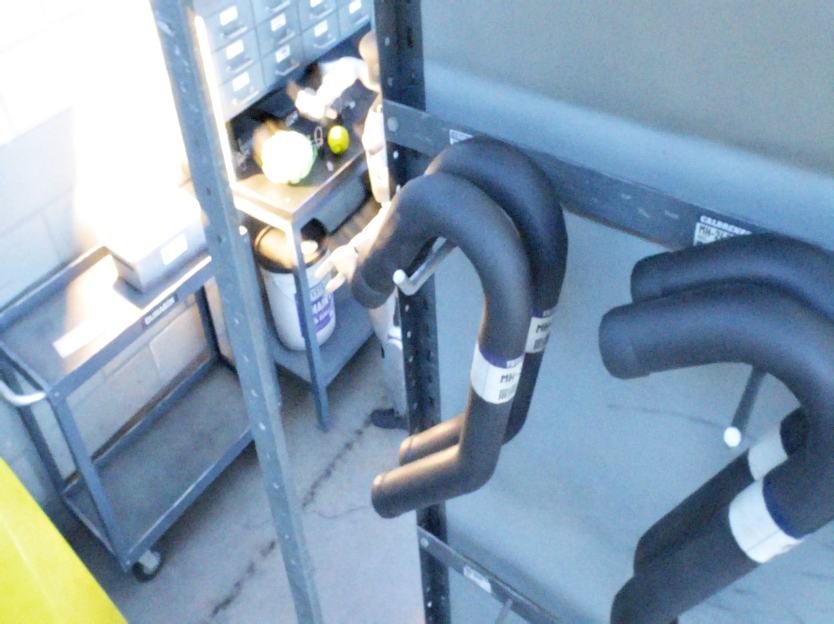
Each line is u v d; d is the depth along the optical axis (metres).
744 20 0.576
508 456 1.018
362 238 2.413
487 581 1.125
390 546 2.607
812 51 0.556
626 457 0.876
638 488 0.888
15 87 2.124
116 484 2.646
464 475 0.756
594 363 0.839
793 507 0.527
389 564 2.559
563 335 0.849
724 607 0.889
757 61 0.584
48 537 1.713
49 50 2.182
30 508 1.659
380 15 0.764
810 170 0.596
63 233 2.374
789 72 0.573
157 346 2.837
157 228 2.481
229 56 2.383
